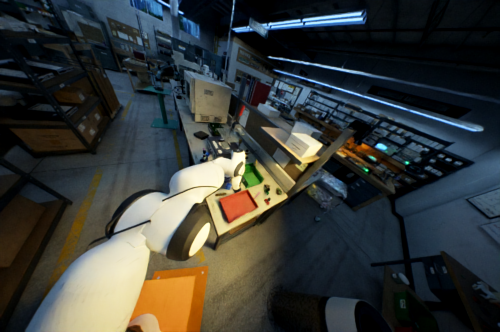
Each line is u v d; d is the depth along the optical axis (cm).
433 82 287.3
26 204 83.2
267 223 165.5
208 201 74.4
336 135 336.1
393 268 171.5
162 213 21.4
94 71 193.6
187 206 23.9
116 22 419.1
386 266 146.4
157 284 45.3
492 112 234.5
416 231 222.7
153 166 176.0
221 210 72.6
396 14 212.2
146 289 43.4
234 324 87.5
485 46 196.3
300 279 124.8
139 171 161.8
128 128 223.1
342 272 144.1
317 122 375.2
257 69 582.1
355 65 407.5
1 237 68.4
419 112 255.9
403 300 111.3
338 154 262.1
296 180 102.3
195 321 82.2
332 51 391.7
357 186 241.4
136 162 171.3
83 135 148.5
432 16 85.7
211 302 92.7
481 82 238.9
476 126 208.7
